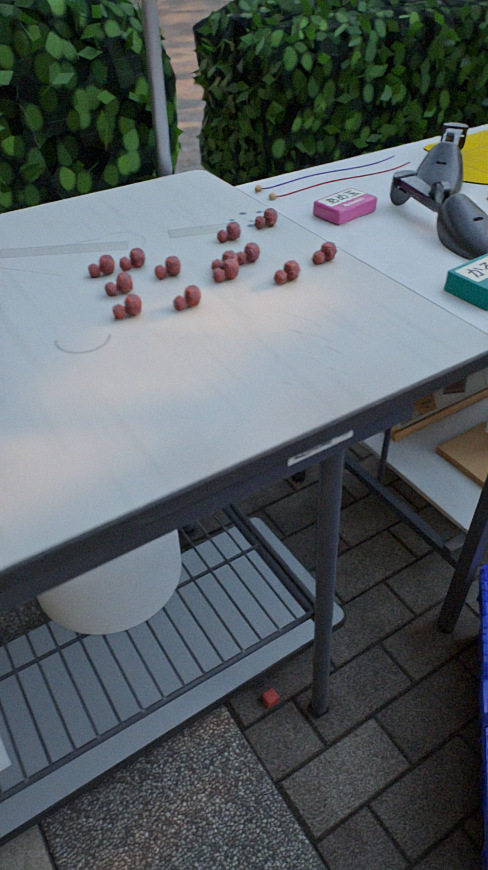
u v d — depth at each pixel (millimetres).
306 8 1264
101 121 1098
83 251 773
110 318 655
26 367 591
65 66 1020
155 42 871
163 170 984
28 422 532
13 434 520
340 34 1267
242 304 673
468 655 1168
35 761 961
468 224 836
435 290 772
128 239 797
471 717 1082
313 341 618
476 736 1058
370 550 1351
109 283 681
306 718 1087
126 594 826
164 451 503
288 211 958
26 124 1032
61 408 545
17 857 936
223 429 522
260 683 1114
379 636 1199
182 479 479
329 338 622
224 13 1372
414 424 1298
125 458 497
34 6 1001
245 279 715
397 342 615
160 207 873
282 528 1400
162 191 917
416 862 927
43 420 533
